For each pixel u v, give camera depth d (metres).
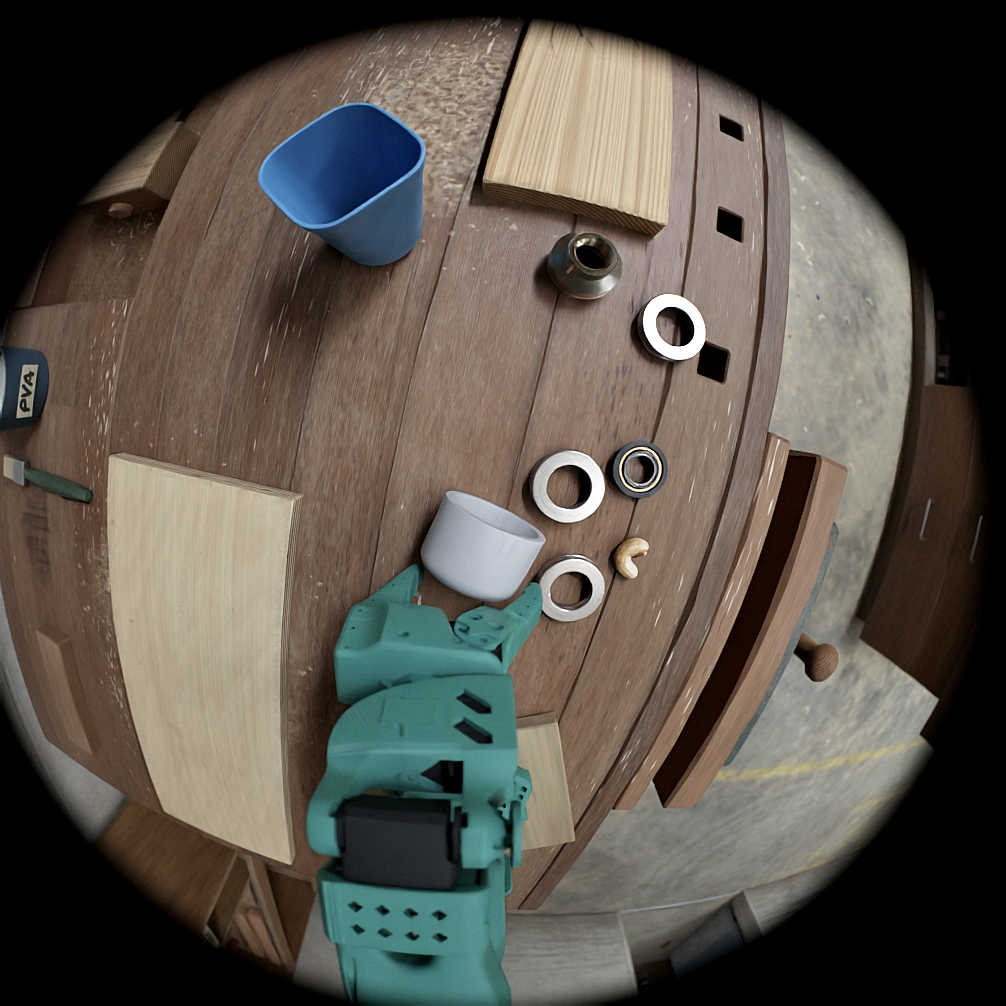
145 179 0.207
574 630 0.293
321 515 0.277
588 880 1.568
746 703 0.312
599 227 0.235
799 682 1.316
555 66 0.182
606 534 0.279
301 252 0.239
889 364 1.048
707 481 0.271
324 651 0.298
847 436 1.114
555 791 0.309
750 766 1.408
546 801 0.311
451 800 0.222
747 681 0.306
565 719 0.310
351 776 0.129
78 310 0.238
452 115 0.214
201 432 0.264
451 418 0.264
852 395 1.083
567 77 0.185
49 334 0.240
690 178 0.222
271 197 0.142
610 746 0.317
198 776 0.315
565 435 0.265
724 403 0.259
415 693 0.156
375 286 0.245
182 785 0.321
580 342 0.253
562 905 1.631
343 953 0.090
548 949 1.412
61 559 0.287
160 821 0.547
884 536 1.186
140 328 0.246
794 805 1.506
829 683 1.325
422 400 0.261
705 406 0.260
